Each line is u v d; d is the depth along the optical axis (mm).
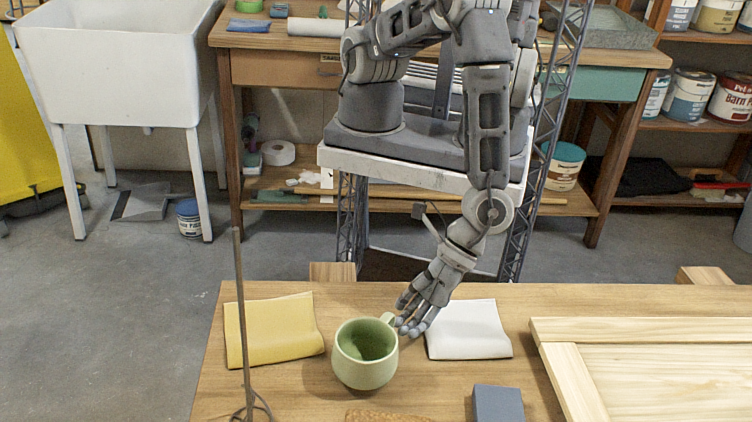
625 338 929
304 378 862
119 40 1843
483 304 1018
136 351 1851
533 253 2457
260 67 1963
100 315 1971
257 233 2431
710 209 2880
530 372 904
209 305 2050
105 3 2226
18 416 1624
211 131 2690
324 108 2667
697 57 2663
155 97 1969
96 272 2152
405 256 2073
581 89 2096
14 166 2269
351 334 893
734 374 891
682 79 2426
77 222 2249
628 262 2454
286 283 1037
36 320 1930
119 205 2522
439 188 1207
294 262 2287
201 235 2374
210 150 2744
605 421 791
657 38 2218
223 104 2023
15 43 4025
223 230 2430
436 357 908
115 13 2248
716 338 945
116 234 2353
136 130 2659
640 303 1064
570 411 801
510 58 828
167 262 2230
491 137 850
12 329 1890
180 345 1886
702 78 2402
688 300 1081
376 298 1022
